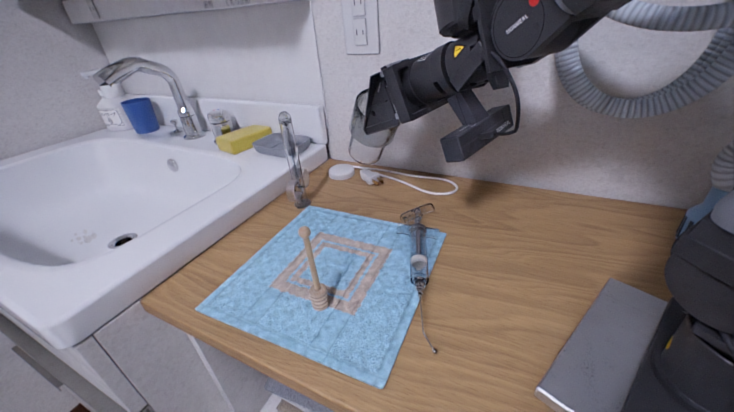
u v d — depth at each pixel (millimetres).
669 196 492
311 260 335
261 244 486
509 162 576
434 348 307
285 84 706
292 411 603
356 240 471
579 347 295
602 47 441
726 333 211
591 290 366
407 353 317
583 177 533
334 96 671
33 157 793
